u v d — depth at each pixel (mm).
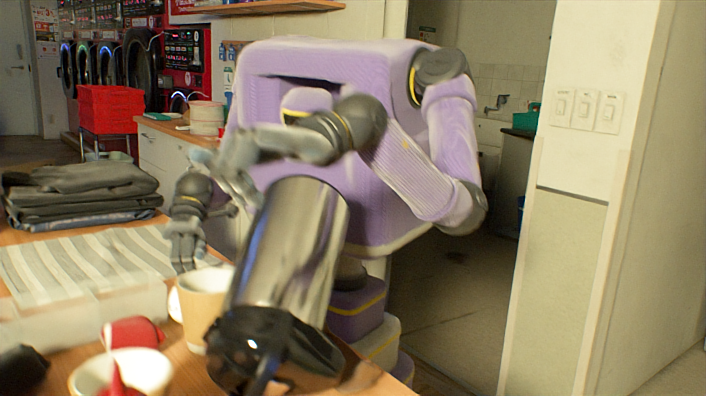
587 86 1540
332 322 1258
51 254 1142
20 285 987
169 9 3938
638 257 1839
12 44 6798
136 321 788
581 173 1585
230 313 656
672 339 2342
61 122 6982
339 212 844
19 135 7086
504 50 4428
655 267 1977
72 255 1143
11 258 1107
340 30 2397
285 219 773
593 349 1635
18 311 909
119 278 1042
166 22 3973
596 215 1562
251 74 1116
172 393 717
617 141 1491
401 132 649
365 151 655
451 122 913
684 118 1805
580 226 1605
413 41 1034
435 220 755
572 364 1680
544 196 1687
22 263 1086
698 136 1936
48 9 6598
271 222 773
